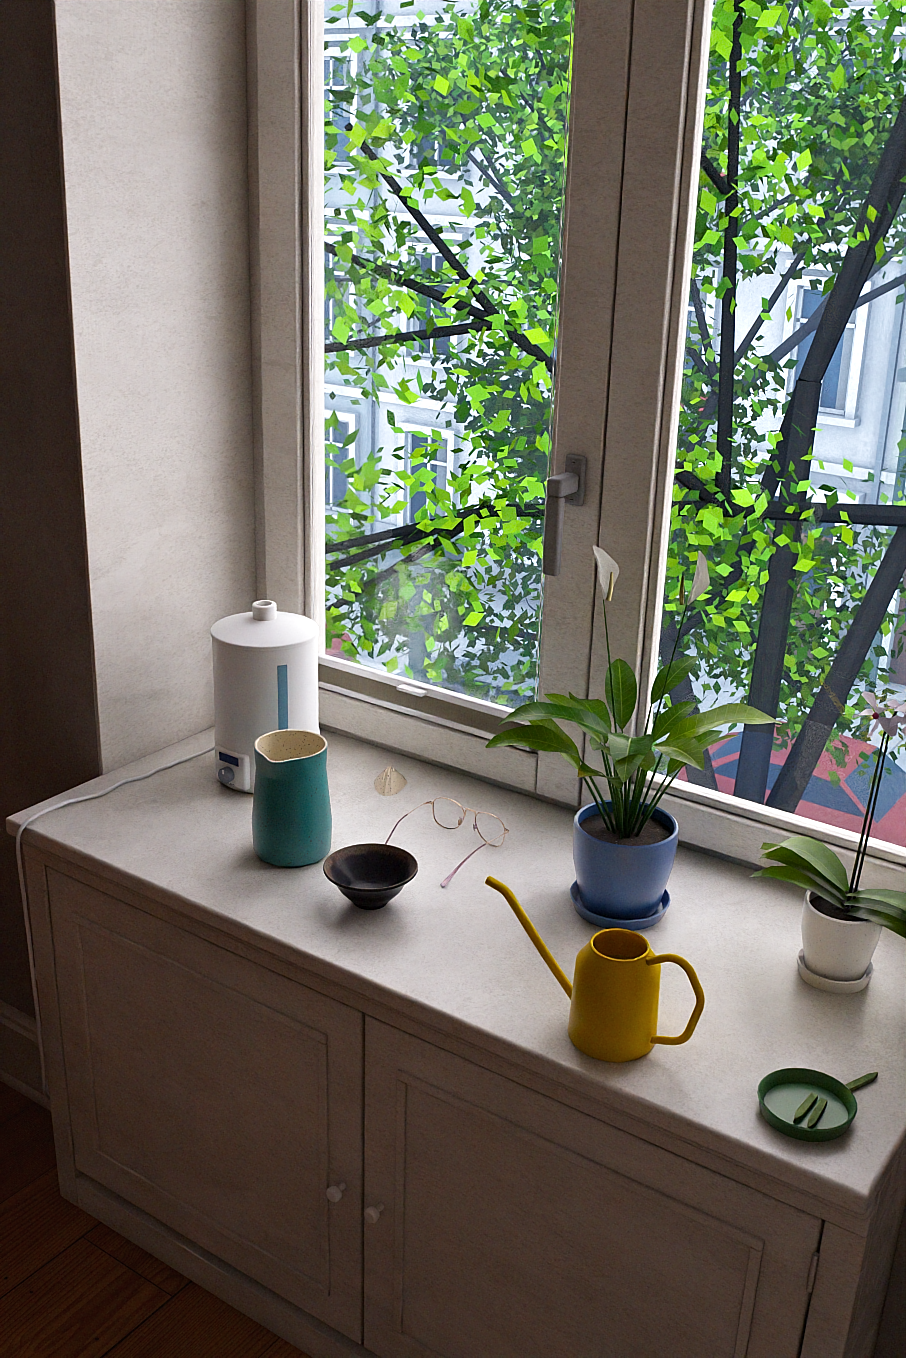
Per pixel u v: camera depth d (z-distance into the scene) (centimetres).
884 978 167.0
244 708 204.0
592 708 185.0
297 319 209.4
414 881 185.8
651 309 175.1
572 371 184.2
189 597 220.0
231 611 229.1
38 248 188.0
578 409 185.4
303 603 226.6
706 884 187.4
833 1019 158.8
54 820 198.7
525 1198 163.1
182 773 214.8
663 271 172.7
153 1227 213.7
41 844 195.5
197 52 194.9
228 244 209.0
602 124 171.7
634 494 184.1
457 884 185.4
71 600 205.4
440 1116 167.5
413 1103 169.7
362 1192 181.2
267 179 204.6
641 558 186.3
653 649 191.6
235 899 179.9
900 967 169.4
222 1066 190.5
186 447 211.8
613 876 172.4
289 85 197.5
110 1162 214.3
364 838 196.8
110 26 181.5
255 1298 202.7
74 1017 209.0
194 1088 196.0
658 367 176.9
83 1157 219.6
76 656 208.5
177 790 209.2
